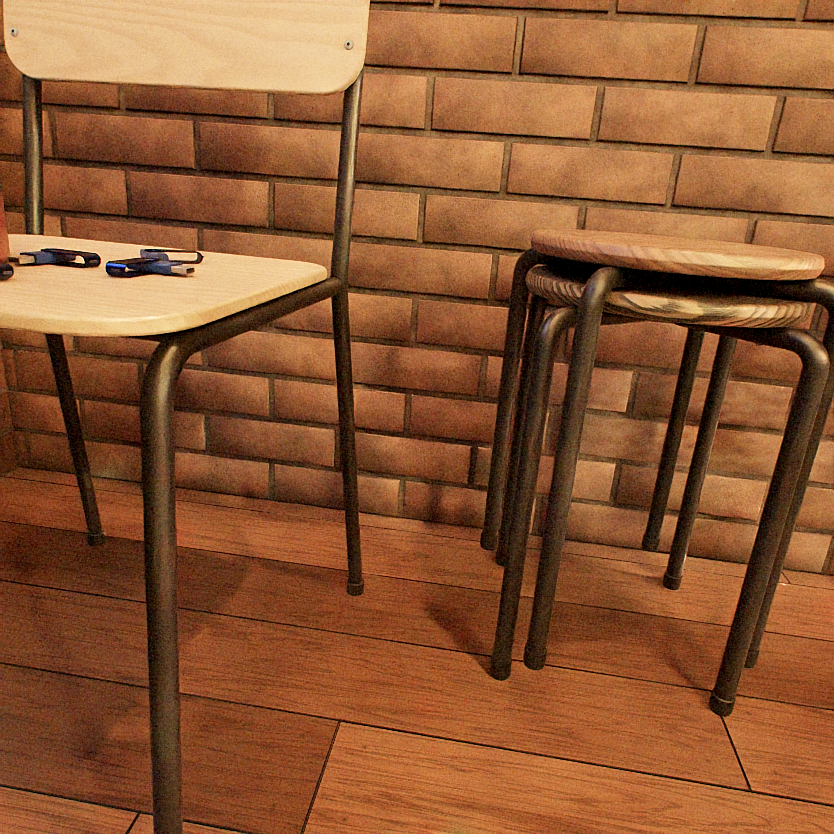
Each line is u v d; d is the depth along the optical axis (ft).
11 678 2.304
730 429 3.208
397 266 3.173
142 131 3.144
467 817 1.920
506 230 3.048
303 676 2.415
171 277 1.683
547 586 2.216
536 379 2.087
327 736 2.161
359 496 3.601
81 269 1.699
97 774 1.967
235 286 1.622
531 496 2.223
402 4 2.830
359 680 2.416
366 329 3.295
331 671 2.450
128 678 2.344
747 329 2.098
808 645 2.811
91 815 1.841
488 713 2.309
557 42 2.777
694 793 2.057
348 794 1.963
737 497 3.295
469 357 3.264
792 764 2.194
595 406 3.251
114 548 3.131
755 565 2.187
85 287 1.457
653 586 3.159
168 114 3.117
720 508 3.326
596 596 3.043
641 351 3.134
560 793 2.020
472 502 3.514
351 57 2.065
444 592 2.984
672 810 1.993
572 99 2.837
